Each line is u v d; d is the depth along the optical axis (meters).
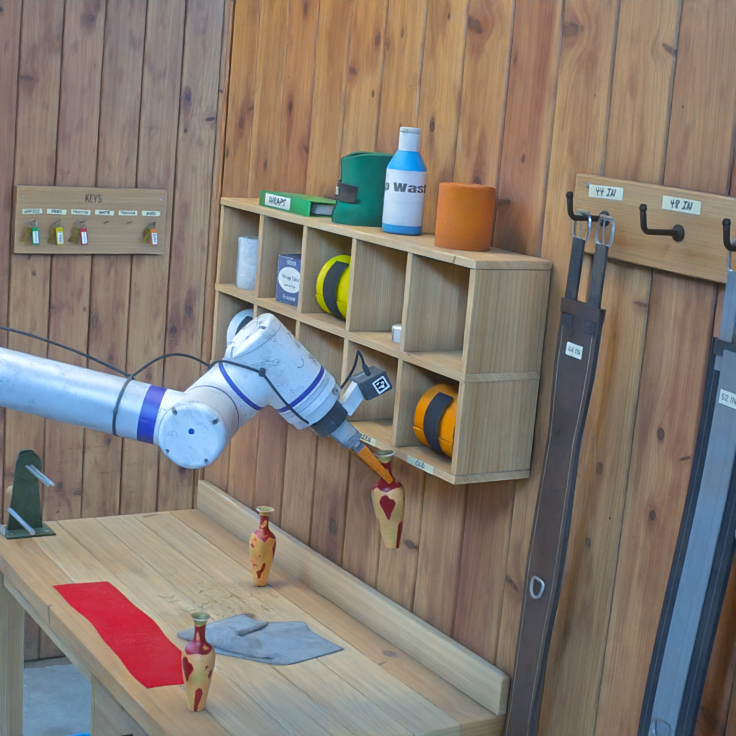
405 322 2.273
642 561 2.028
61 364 2.086
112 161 4.230
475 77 2.337
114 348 4.363
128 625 2.554
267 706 2.272
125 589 2.735
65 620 2.551
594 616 2.123
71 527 3.075
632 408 2.038
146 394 2.065
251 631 2.546
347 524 2.744
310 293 2.571
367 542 2.683
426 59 2.459
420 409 2.280
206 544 3.044
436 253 2.187
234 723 2.200
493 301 2.134
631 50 2.010
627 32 2.015
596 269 1.994
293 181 2.886
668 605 1.888
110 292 4.317
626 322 2.043
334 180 2.744
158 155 4.304
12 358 2.074
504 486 2.308
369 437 2.374
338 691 2.354
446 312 2.308
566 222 2.151
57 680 4.334
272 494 3.010
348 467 2.736
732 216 1.826
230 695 2.301
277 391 2.151
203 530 3.137
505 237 2.283
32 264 4.169
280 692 2.330
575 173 2.128
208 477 3.282
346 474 2.741
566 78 2.137
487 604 2.358
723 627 1.892
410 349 2.287
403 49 2.520
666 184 1.960
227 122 3.139
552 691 2.215
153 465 4.519
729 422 1.782
